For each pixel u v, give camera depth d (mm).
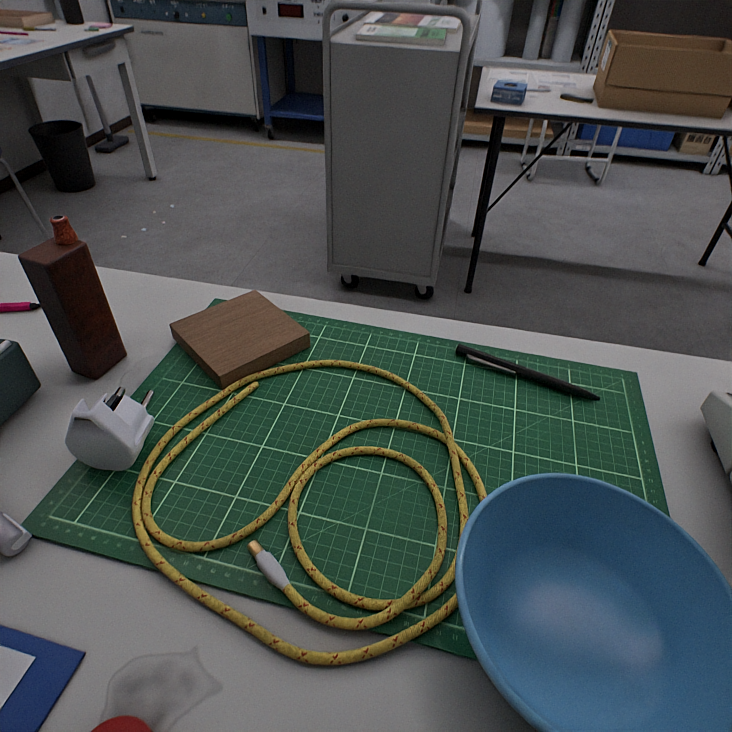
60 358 492
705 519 378
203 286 594
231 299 538
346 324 541
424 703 284
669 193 2898
